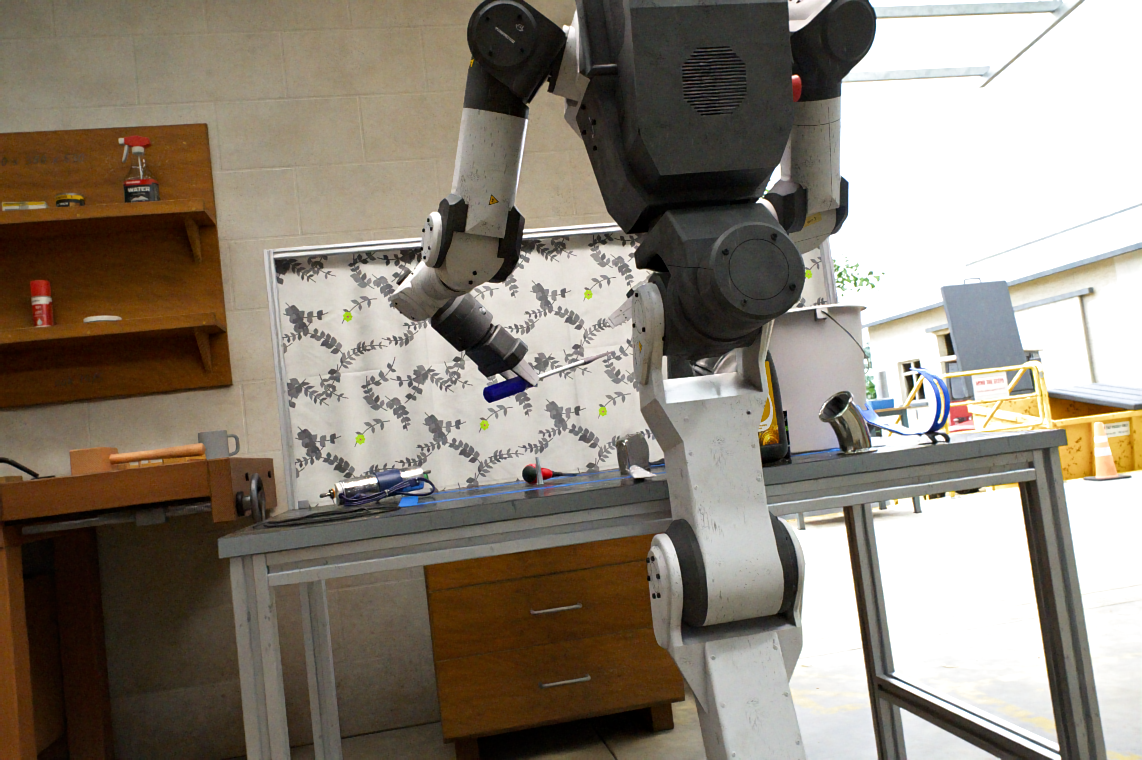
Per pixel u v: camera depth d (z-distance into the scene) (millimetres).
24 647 2081
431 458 1962
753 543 1172
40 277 2718
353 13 2977
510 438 1992
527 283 2027
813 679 2801
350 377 1951
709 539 1166
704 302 1040
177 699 2705
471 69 1203
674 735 2442
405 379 1974
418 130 2982
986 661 2774
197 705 2713
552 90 1223
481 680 2360
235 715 2730
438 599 2358
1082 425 7702
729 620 1192
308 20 2949
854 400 1682
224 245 2841
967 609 3467
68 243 2740
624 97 1114
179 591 2732
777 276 1008
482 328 1543
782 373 1676
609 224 2041
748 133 1092
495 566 2391
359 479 1757
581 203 3059
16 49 2783
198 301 2792
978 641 3007
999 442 1406
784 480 1342
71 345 2699
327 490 1928
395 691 2817
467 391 1994
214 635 2738
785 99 1095
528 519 1285
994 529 5374
